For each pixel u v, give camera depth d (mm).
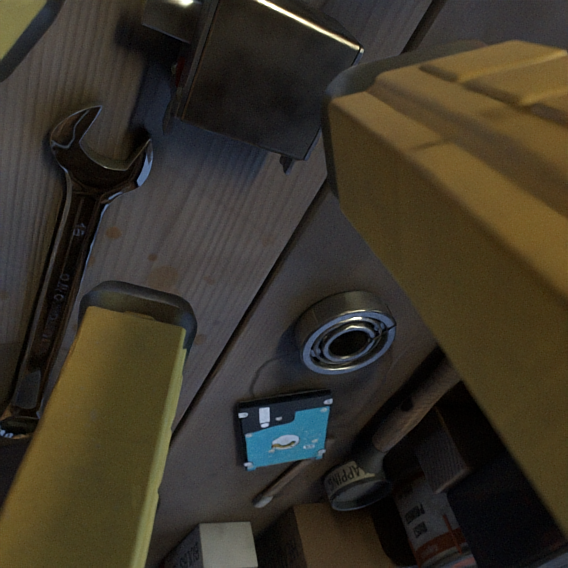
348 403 375
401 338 329
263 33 141
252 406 332
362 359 307
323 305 274
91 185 184
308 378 335
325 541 485
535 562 328
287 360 313
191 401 321
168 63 168
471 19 184
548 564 328
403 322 316
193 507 442
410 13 176
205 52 141
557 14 191
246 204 218
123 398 57
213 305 259
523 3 184
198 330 271
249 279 252
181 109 151
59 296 218
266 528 532
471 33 188
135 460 53
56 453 50
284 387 334
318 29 144
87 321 62
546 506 326
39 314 223
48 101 167
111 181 185
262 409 336
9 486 282
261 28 140
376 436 398
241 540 482
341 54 151
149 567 526
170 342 65
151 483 52
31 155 178
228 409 337
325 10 168
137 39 160
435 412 412
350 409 383
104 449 53
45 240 205
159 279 237
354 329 278
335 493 443
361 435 423
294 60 149
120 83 168
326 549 479
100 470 51
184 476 393
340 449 432
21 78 160
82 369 58
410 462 499
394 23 177
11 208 191
